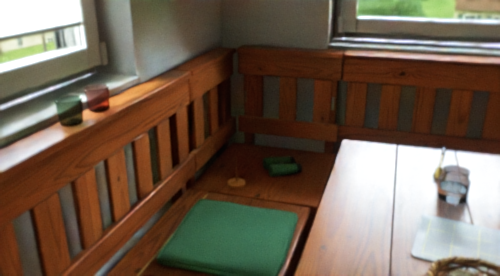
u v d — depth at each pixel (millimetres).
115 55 1487
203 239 1419
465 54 1867
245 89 2151
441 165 1317
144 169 1414
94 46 1418
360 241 964
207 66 1760
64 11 1299
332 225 1022
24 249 1096
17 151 954
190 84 1666
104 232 1250
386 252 928
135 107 1298
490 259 900
